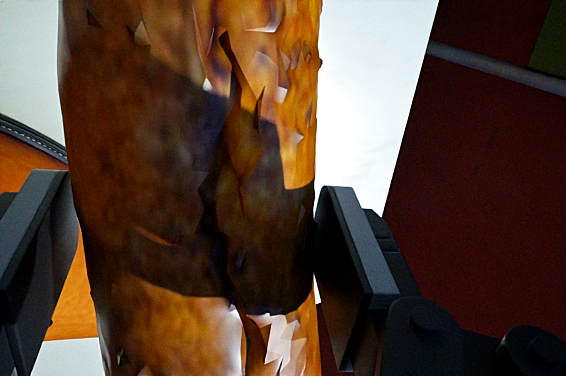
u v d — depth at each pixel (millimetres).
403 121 338
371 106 312
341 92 291
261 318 92
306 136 92
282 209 89
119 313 88
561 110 739
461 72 882
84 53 75
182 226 81
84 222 88
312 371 110
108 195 81
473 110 873
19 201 86
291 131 86
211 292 89
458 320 980
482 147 869
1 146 178
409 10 288
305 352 105
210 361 91
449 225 962
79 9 75
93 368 292
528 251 824
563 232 767
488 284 904
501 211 856
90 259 90
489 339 80
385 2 275
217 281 89
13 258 74
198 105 75
